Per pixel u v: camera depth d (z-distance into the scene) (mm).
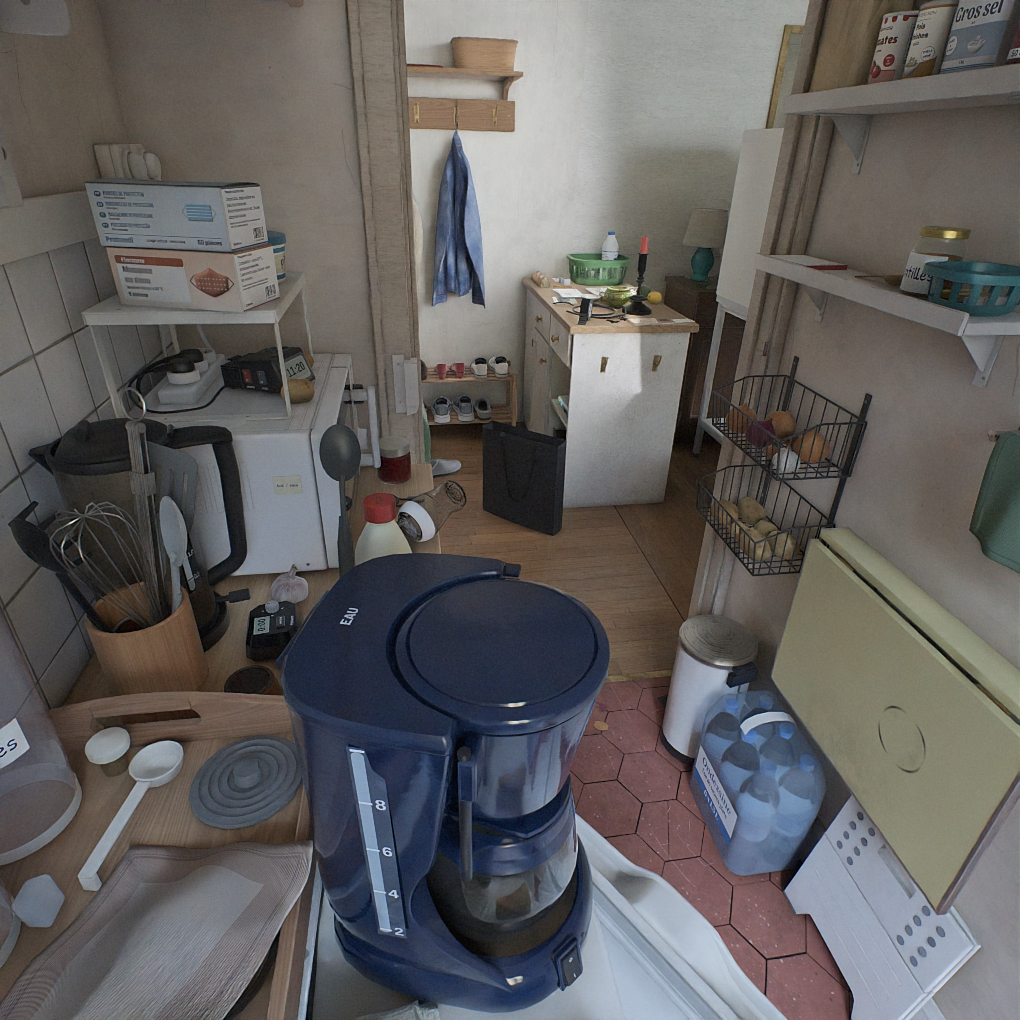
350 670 408
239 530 899
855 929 1254
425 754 371
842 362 1309
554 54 3080
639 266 2733
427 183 3261
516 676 406
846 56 1103
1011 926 993
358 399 1243
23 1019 410
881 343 1198
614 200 3439
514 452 2731
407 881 443
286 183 1203
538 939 523
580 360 2678
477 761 375
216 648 910
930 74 956
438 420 3553
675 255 3630
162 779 571
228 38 1088
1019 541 874
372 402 1247
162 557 739
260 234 925
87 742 579
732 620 1695
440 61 3024
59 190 893
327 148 1187
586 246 3531
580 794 1671
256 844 511
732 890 1461
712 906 1428
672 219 3533
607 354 2684
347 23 1103
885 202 1169
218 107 1131
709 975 603
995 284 853
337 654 421
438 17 2942
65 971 432
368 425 1457
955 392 1041
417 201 3294
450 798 441
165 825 549
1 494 721
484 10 2956
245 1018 429
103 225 864
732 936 1374
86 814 556
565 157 3302
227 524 896
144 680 714
